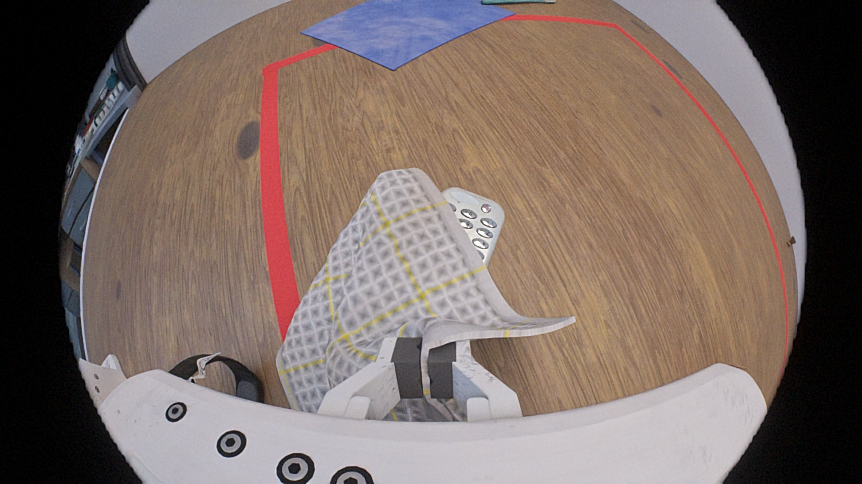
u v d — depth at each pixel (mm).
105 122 336
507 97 251
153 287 175
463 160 219
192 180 217
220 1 304
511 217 200
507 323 140
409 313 142
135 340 154
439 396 88
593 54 302
